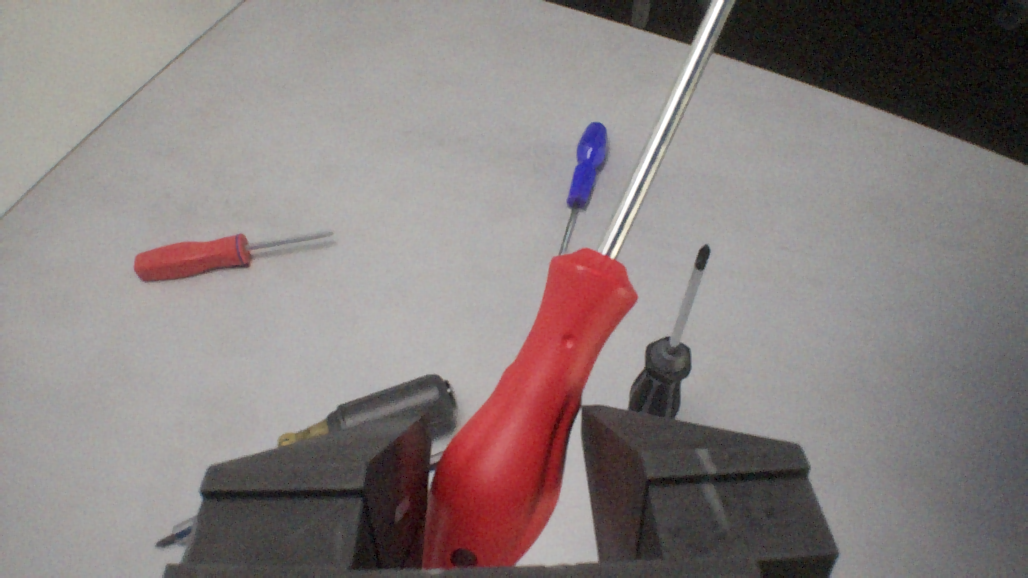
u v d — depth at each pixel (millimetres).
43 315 580
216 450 515
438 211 639
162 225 633
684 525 102
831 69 1849
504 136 691
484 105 715
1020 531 475
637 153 678
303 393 541
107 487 498
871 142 689
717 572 92
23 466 505
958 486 496
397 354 560
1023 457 506
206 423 527
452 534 181
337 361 556
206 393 541
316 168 669
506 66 749
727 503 105
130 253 616
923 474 501
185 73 751
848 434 520
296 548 100
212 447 516
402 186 656
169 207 645
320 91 730
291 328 573
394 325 574
